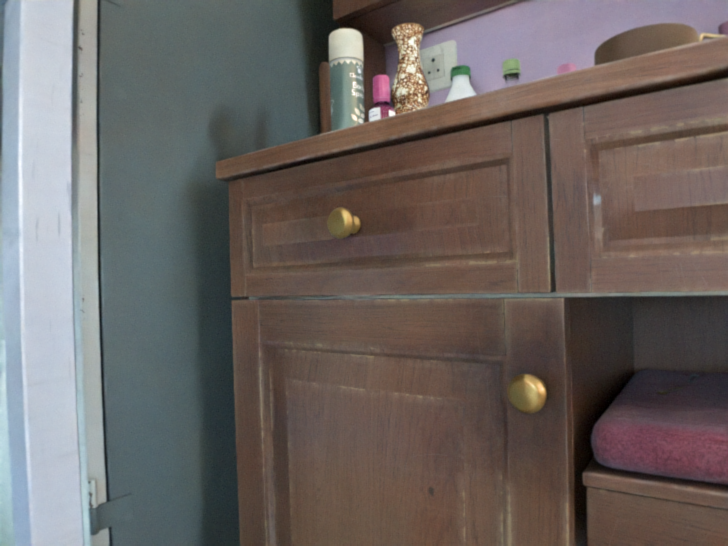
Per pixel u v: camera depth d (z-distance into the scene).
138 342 0.693
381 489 0.561
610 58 0.442
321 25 1.030
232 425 0.818
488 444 0.492
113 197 0.671
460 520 0.505
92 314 0.643
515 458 0.470
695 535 0.400
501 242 0.485
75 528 0.305
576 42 0.816
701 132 0.385
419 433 0.532
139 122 0.704
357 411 0.580
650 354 0.739
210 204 0.798
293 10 0.964
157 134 0.726
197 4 0.786
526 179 0.462
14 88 0.294
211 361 0.790
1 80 0.791
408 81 0.651
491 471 0.491
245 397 0.692
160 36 0.732
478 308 0.491
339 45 0.642
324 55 1.035
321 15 1.031
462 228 0.503
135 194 0.696
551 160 0.449
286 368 0.651
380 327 0.559
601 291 0.425
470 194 0.497
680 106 0.388
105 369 0.655
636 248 0.413
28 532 0.288
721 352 0.686
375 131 0.547
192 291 0.767
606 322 0.592
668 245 0.400
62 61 0.309
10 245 0.297
